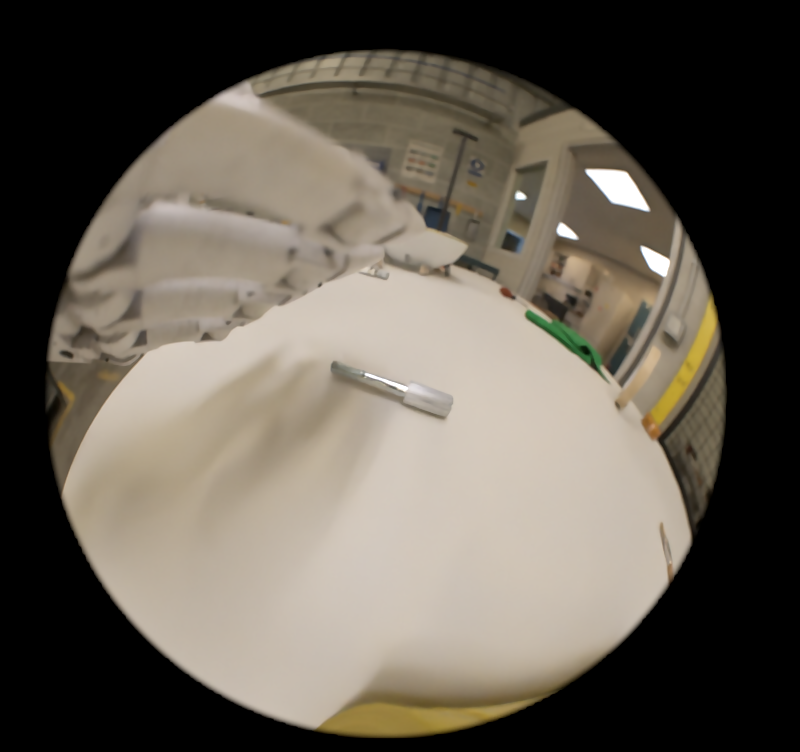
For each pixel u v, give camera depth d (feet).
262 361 0.296
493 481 0.223
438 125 2.150
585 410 0.427
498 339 0.597
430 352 0.417
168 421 0.172
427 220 4.413
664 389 0.769
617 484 0.236
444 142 2.605
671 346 0.620
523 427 0.309
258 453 0.190
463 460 0.240
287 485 0.176
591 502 0.204
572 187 2.922
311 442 0.218
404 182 3.700
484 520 0.184
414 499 0.194
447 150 2.806
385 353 0.378
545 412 0.360
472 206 4.062
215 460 0.167
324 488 0.184
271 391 0.256
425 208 4.262
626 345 5.566
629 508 0.185
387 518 0.175
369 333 0.423
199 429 0.184
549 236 2.535
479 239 4.793
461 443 0.260
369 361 0.349
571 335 0.965
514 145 2.120
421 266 1.129
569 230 6.953
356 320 0.459
